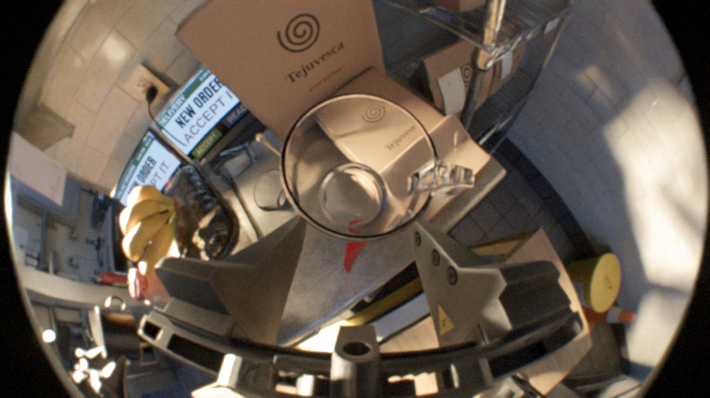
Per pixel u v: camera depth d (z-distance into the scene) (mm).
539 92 660
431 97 497
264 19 195
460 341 63
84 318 371
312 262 336
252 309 67
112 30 131
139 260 1130
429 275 96
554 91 578
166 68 317
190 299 52
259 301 72
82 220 876
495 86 591
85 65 118
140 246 193
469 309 62
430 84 462
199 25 149
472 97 325
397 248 314
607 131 411
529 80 668
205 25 154
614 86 281
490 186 308
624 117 297
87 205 1005
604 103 366
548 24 222
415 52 807
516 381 157
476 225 1116
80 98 151
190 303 53
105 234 954
